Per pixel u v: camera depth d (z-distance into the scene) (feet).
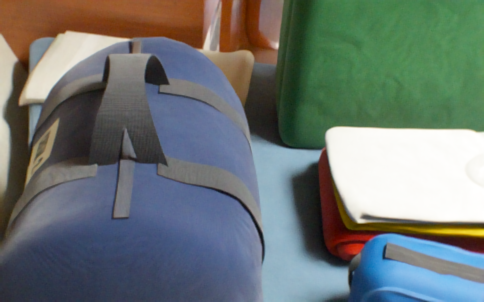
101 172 1.822
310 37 2.695
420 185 2.528
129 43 2.363
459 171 2.626
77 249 1.630
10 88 3.645
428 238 2.491
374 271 2.024
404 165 2.621
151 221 1.666
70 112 2.117
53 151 1.987
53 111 2.197
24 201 1.886
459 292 1.967
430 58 2.778
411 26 2.679
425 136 2.766
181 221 1.715
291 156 3.041
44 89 3.227
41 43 3.719
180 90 2.212
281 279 2.438
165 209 1.729
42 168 1.966
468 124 3.014
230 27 5.937
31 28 3.841
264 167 2.965
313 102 2.900
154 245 1.649
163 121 2.037
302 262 2.510
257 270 1.871
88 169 1.833
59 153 1.959
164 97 2.175
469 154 2.714
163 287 1.694
